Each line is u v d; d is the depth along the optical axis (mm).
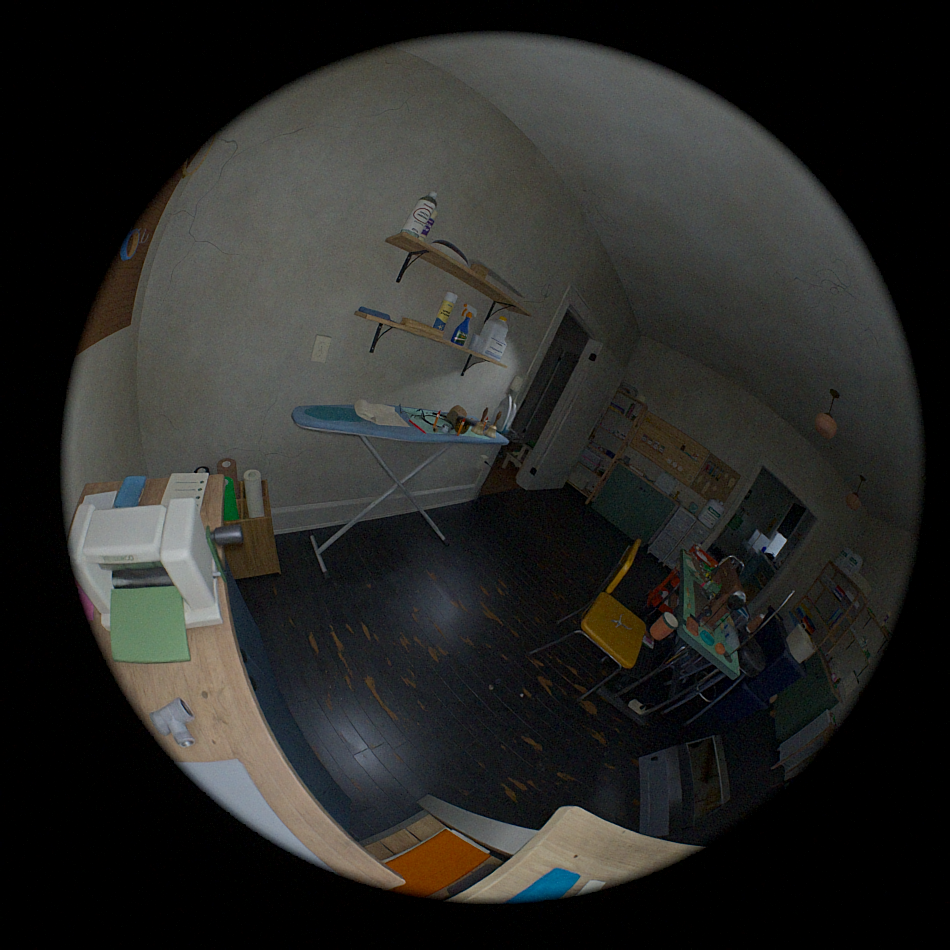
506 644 1278
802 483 1825
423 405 1529
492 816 354
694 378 2914
